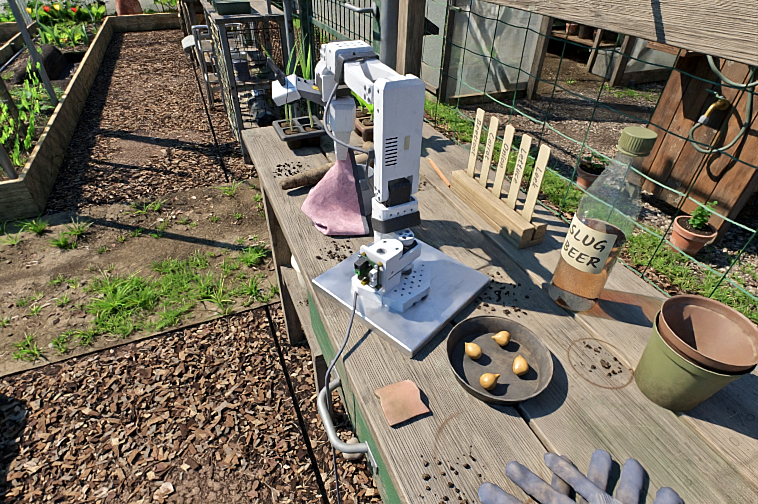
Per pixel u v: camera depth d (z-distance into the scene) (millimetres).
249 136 993
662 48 1710
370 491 1062
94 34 5132
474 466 388
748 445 406
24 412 1216
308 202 692
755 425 423
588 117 3290
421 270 569
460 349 496
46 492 1047
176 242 1908
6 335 1445
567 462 369
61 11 5647
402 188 506
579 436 413
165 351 1416
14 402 1236
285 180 766
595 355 493
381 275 498
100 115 3146
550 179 2392
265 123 2500
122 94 3552
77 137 2821
